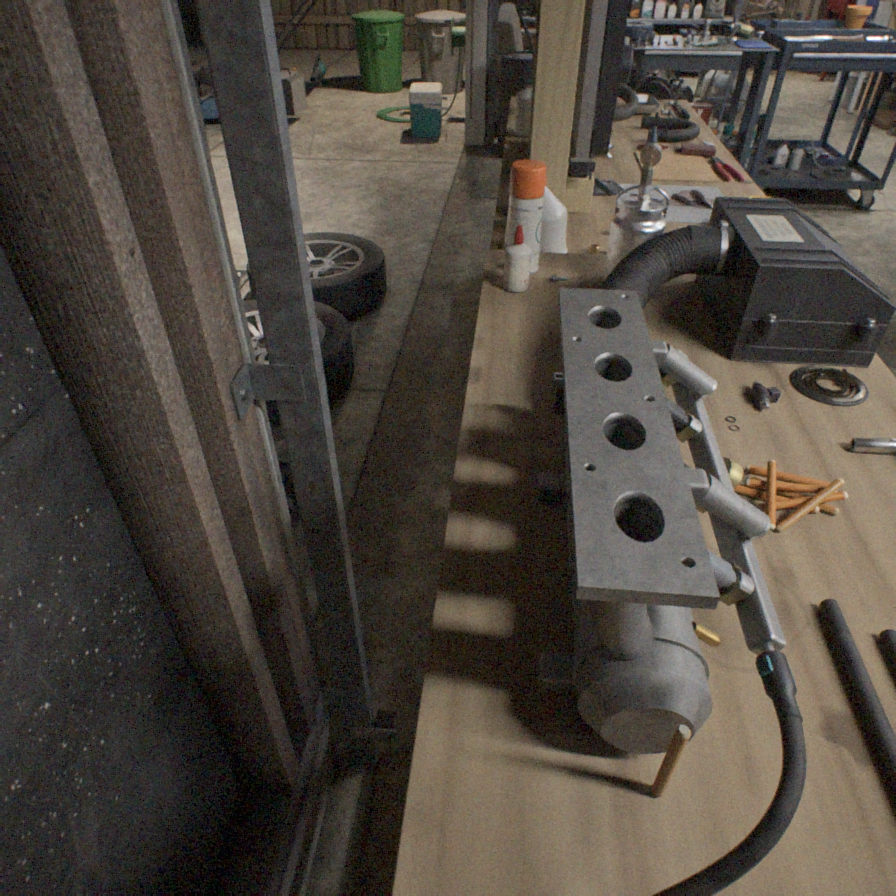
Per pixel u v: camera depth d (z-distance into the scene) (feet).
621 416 1.770
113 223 1.650
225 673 2.856
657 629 1.702
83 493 2.064
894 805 1.696
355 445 7.347
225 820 3.384
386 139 17.554
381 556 6.066
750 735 1.842
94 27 1.650
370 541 6.213
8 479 1.741
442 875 1.573
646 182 3.720
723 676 1.985
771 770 1.766
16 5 1.329
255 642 2.833
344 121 19.124
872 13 18.452
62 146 1.498
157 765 2.641
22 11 1.335
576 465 1.593
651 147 3.533
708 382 2.093
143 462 2.104
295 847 3.660
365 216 13.008
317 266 9.828
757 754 1.800
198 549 2.348
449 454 7.221
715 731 1.851
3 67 1.405
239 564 2.929
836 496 2.481
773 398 3.081
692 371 2.072
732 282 3.442
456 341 9.152
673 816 1.676
